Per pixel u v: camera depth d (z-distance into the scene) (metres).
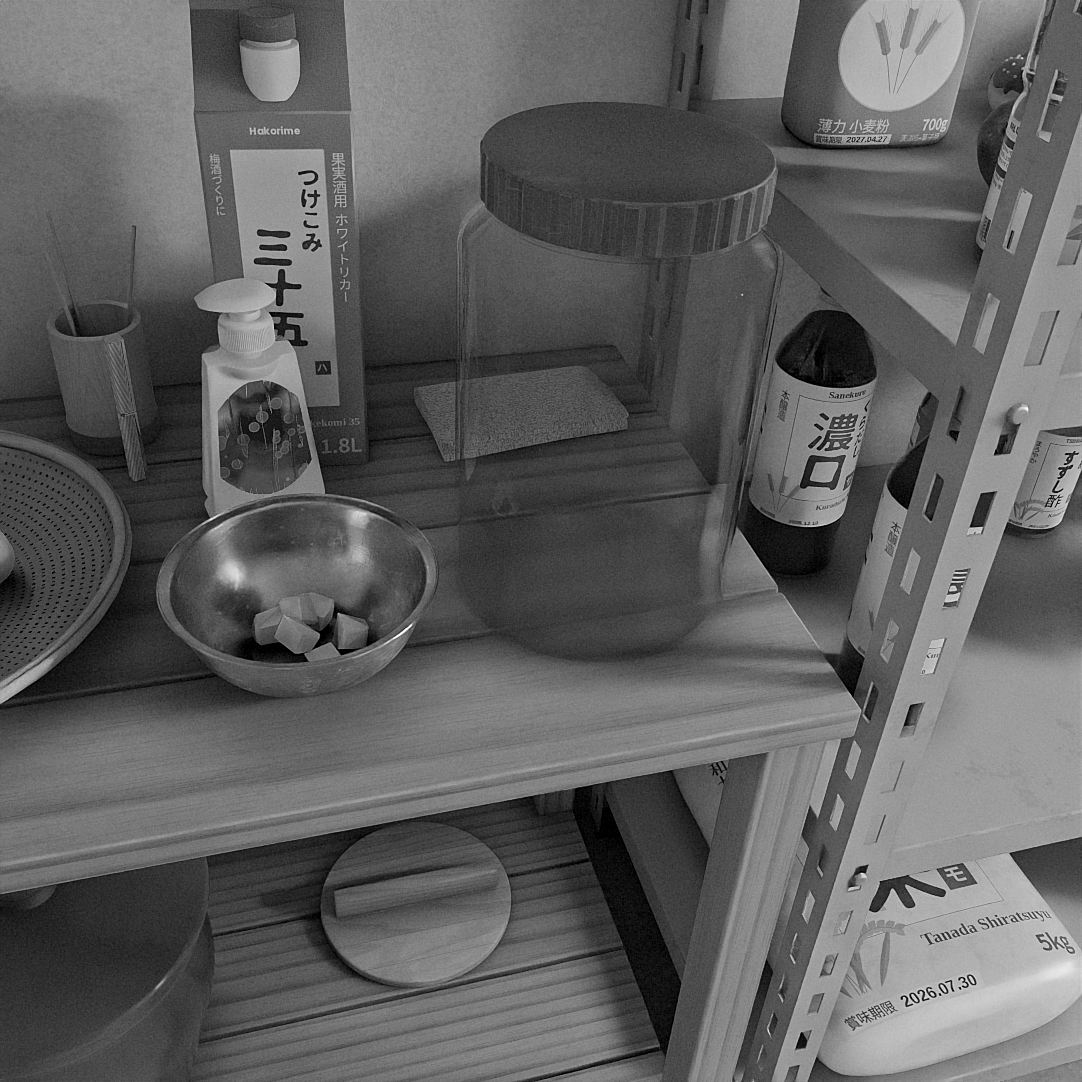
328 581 0.705
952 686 0.916
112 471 0.811
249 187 0.701
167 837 0.572
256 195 0.705
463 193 0.890
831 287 0.696
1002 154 0.634
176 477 0.809
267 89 0.674
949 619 0.649
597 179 0.546
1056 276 0.525
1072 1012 1.098
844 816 0.756
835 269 0.689
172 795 0.591
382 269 0.909
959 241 0.694
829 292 0.699
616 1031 1.093
